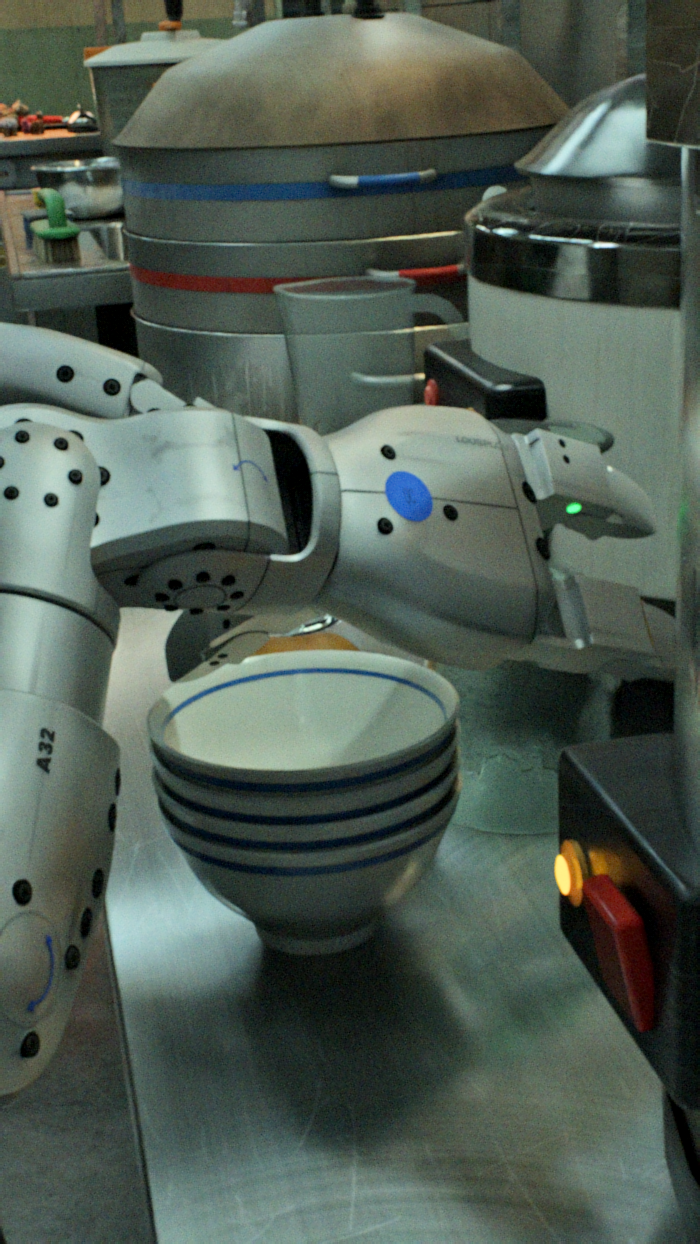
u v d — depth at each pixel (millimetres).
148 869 684
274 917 588
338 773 554
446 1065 545
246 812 562
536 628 534
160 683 881
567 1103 522
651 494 743
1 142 4269
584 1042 553
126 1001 591
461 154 1514
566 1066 541
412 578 508
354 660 653
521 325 775
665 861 389
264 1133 516
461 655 534
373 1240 468
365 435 523
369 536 505
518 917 632
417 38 1571
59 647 442
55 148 4302
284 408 1579
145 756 792
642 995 398
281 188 1506
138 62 2887
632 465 744
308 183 1499
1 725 420
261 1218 479
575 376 752
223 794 563
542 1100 524
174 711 624
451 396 828
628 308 722
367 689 651
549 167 781
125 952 623
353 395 1564
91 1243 1643
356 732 651
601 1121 513
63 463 462
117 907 655
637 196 741
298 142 1485
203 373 1611
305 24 1596
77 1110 1849
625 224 731
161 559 475
